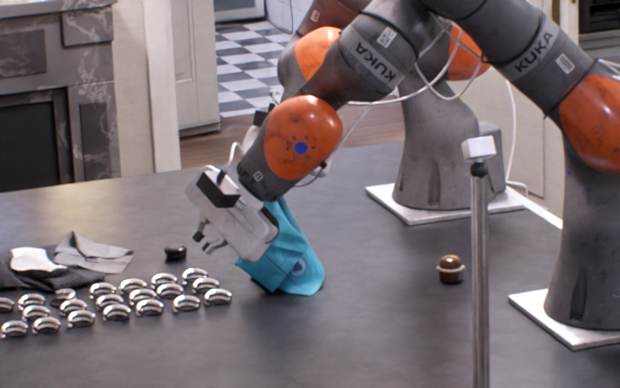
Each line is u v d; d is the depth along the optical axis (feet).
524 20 10.009
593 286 10.470
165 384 10.050
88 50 18.958
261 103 28.118
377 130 26.188
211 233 12.736
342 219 12.933
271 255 11.374
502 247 12.164
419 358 10.277
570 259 10.569
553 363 10.109
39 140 19.191
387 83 10.055
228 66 30.861
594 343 10.312
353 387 9.903
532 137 19.221
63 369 10.322
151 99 20.195
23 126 19.082
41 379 10.183
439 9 9.924
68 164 19.311
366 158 14.506
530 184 19.420
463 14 9.841
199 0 25.824
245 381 10.050
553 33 10.131
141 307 11.126
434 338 10.574
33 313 11.153
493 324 10.754
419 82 12.876
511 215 12.857
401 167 13.135
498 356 10.252
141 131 20.315
